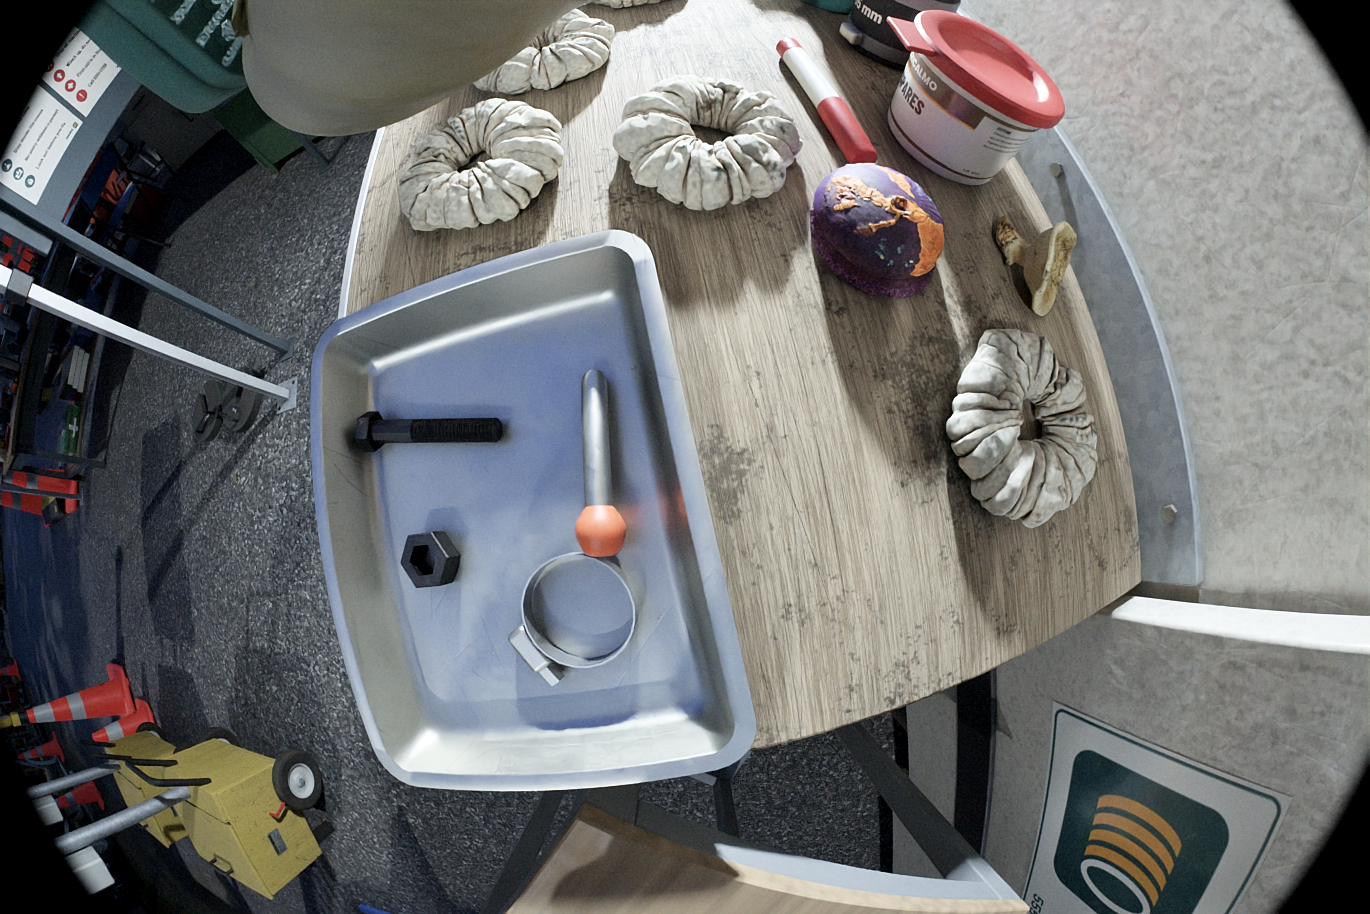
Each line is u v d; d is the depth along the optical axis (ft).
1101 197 0.589
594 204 0.722
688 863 0.542
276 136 3.492
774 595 0.633
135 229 3.588
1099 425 0.683
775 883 0.545
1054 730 0.771
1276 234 0.209
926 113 0.634
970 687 1.188
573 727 0.582
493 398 0.658
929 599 0.634
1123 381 0.667
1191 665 0.394
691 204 0.679
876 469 0.662
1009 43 0.515
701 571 0.525
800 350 0.687
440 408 0.655
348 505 0.570
